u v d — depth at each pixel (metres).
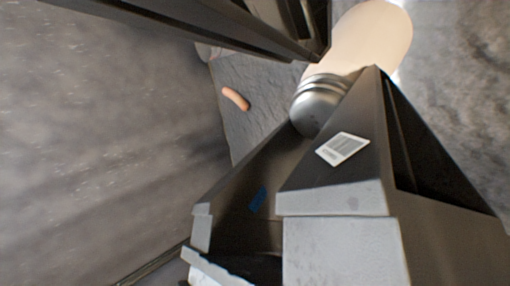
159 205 0.634
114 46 0.488
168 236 0.676
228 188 0.092
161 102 0.572
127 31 0.495
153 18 0.059
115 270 0.600
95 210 0.533
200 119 0.655
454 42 0.197
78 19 0.442
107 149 0.523
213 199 0.086
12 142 0.420
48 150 0.457
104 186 0.537
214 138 0.704
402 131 0.086
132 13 0.056
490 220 0.053
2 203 0.432
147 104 0.553
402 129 0.086
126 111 0.527
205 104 0.652
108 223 0.561
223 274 0.058
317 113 0.105
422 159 0.077
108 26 0.473
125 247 0.597
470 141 0.212
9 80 0.404
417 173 0.077
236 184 0.094
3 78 0.399
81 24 0.446
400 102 0.090
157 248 0.664
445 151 0.072
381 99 0.060
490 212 0.059
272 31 0.056
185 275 0.617
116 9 0.054
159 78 0.564
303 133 0.122
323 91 0.097
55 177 0.472
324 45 0.085
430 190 0.073
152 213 0.624
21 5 0.394
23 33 0.400
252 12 0.056
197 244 0.090
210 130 0.686
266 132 0.511
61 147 0.469
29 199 0.458
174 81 0.587
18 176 0.439
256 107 0.508
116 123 0.520
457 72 0.202
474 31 0.184
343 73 0.106
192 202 0.696
